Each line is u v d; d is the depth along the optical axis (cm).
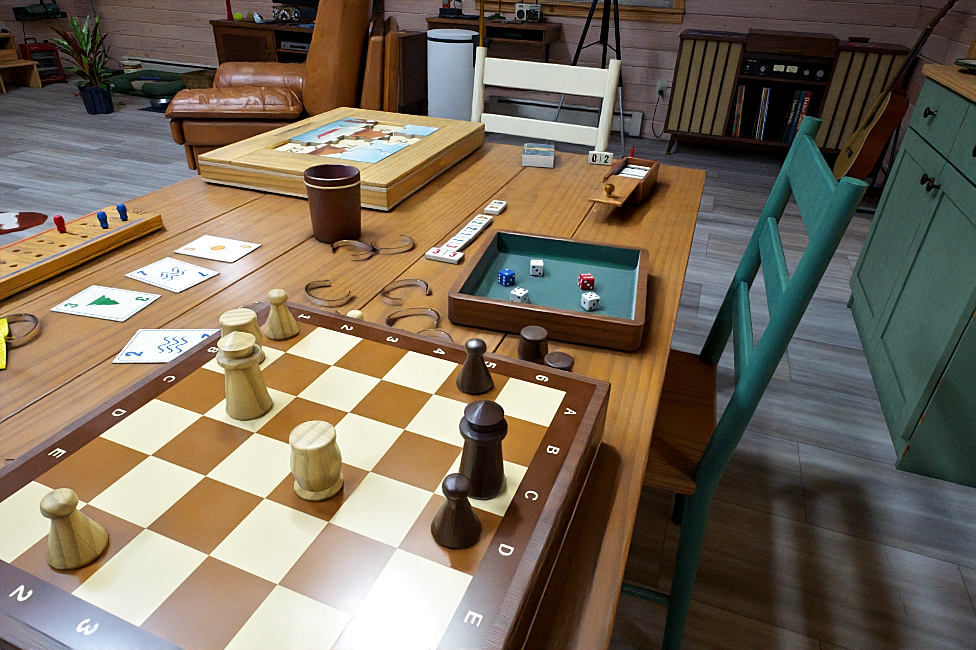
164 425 42.0
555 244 81.2
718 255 276.3
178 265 77.1
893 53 353.6
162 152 380.9
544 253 82.2
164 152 381.1
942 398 146.7
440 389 46.8
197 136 250.2
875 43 382.4
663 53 434.8
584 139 155.3
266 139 113.6
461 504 33.5
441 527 34.0
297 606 30.7
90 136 406.2
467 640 29.5
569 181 114.9
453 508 33.5
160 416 42.8
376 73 251.3
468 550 34.1
